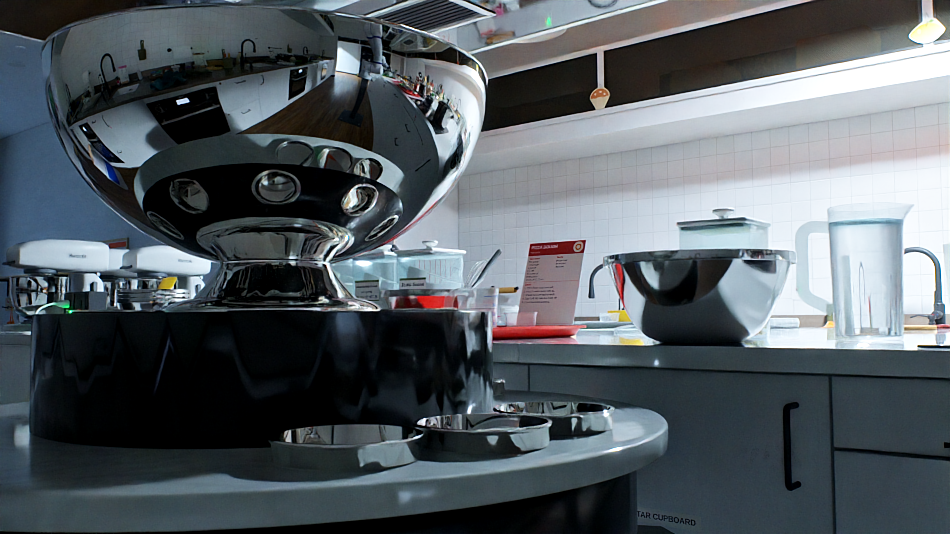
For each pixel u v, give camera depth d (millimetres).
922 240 4327
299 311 637
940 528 936
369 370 656
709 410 1115
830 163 4636
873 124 4500
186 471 530
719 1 5089
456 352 723
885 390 978
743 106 4290
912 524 955
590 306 5598
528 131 5167
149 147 676
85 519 458
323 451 523
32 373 714
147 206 727
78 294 2714
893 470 969
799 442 1039
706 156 5106
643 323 1233
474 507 546
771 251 1153
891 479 970
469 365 742
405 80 699
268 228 731
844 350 985
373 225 774
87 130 698
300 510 471
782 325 2511
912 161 4370
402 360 674
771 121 4669
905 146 4395
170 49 645
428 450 606
